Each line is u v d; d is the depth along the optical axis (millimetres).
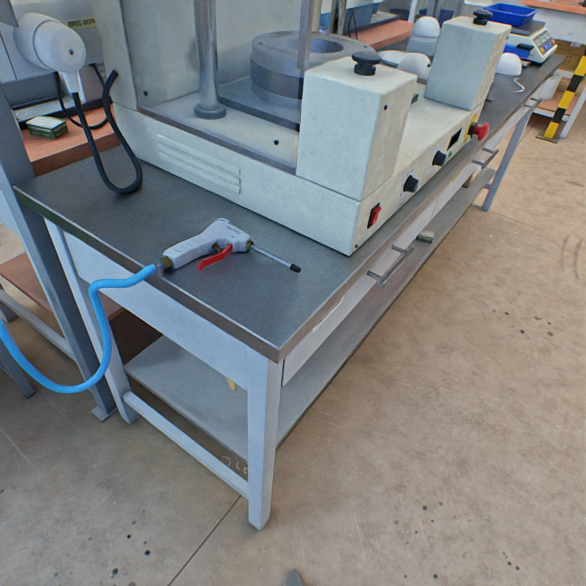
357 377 1471
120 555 1023
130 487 1141
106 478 1153
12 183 756
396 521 1134
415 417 1373
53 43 637
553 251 2130
